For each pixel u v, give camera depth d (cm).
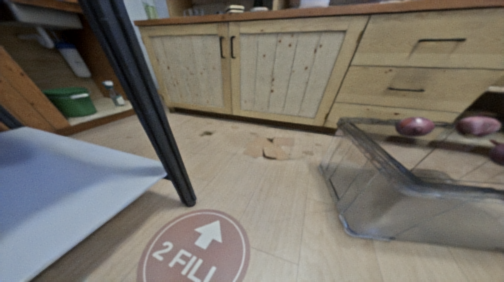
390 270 41.0
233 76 101.4
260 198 61.1
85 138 102.3
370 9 63.5
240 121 130.2
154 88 29.9
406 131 46.1
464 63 64.9
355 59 75.7
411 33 64.5
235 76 100.9
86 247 45.2
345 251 44.9
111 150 54.7
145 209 56.4
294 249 45.2
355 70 78.4
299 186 66.8
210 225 51.3
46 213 33.2
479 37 59.5
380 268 41.4
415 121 44.6
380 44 69.5
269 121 121.9
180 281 38.6
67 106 103.8
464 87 69.4
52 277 39.2
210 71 105.1
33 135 63.9
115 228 50.2
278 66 89.4
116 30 22.1
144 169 45.9
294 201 60.0
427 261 42.9
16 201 35.7
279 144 96.6
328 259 43.1
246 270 40.7
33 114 84.4
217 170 75.5
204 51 98.0
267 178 70.9
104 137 103.7
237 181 69.1
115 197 37.0
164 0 138.5
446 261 42.9
